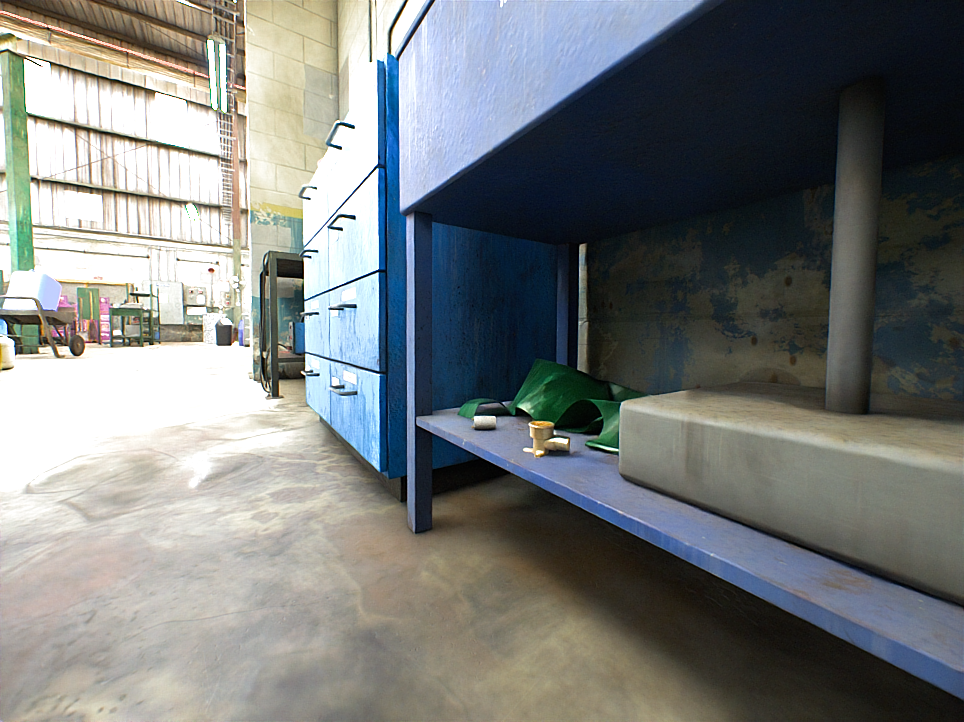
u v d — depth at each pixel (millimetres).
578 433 567
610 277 895
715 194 569
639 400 377
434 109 555
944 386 480
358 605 501
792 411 328
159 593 522
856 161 311
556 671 405
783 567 245
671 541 283
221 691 381
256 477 937
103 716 356
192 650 429
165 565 584
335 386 977
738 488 294
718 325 700
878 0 237
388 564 590
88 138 10608
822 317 577
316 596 518
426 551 625
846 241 318
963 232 465
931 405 359
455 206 630
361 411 864
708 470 312
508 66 410
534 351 988
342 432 1017
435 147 555
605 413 536
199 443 1216
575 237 831
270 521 721
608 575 566
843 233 320
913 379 501
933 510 212
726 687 388
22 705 366
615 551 628
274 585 540
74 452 1120
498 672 404
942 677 176
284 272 2721
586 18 321
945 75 305
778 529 273
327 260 1126
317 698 374
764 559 253
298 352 2241
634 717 357
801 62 291
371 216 776
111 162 10867
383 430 767
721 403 363
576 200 598
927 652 180
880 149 307
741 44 273
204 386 2456
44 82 10086
